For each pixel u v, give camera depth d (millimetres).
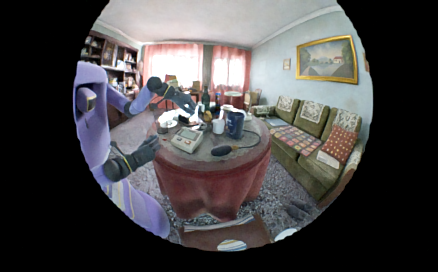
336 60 695
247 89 3615
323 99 1009
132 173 598
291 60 1646
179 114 633
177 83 2428
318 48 972
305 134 981
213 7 1315
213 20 1767
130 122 1721
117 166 119
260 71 2897
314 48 1051
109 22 627
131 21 1113
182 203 293
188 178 266
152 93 324
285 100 1538
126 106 343
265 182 765
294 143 828
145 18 1238
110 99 275
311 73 1207
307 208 264
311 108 1006
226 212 308
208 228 168
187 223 311
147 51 2535
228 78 3601
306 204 315
